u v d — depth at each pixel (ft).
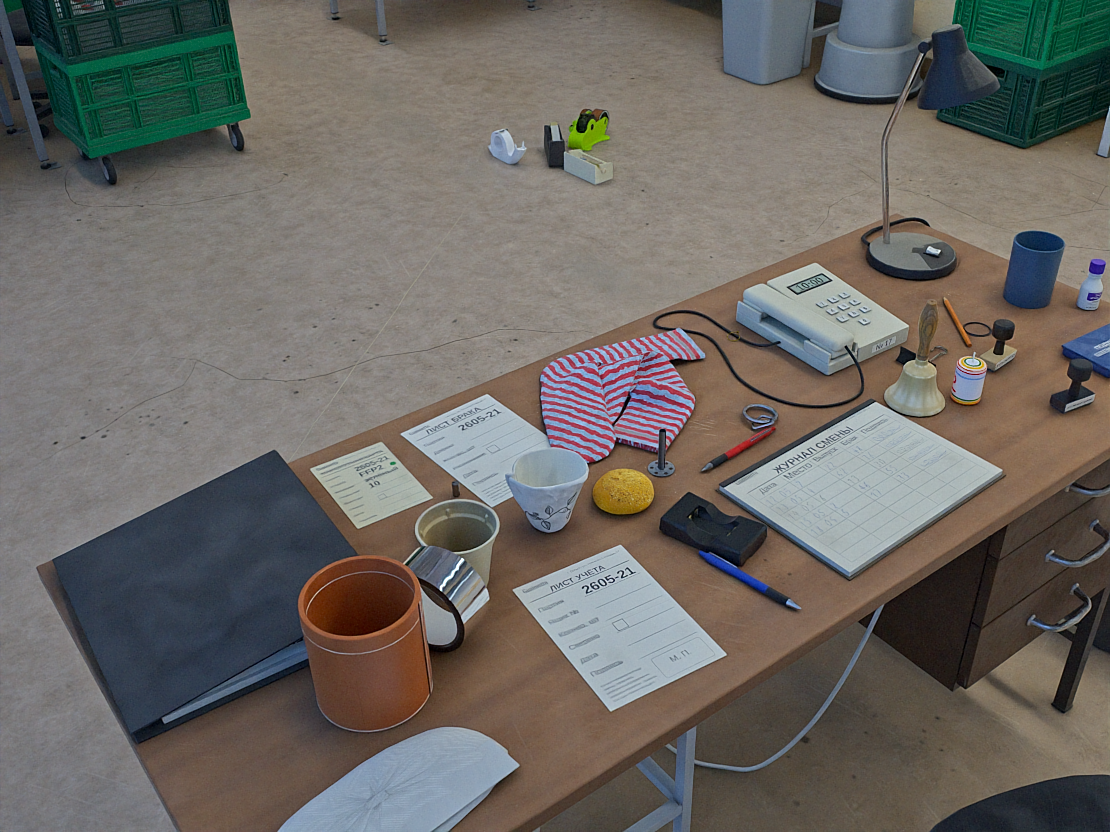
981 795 6.477
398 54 17.572
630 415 5.250
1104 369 5.453
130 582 4.335
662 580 4.404
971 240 12.045
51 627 7.738
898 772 6.617
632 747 3.764
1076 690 6.883
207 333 10.865
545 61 17.131
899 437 5.066
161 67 13.472
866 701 7.049
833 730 6.874
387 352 10.507
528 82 16.391
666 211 12.801
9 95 16.479
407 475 4.972
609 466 4.995
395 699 3.788
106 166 13.577
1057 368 5.539
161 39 13.300
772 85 16.043
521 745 3.781
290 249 12.261
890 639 5.996
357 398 9.904
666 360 5.553
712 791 6.542
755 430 5.185
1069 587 5.901
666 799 6.506
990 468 4.871
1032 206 12.676
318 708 3.930
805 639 4.136
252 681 4.012
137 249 12.350
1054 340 5.747
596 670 4.035
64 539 8.477
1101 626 7.235
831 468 4.897
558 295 11.299
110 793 6.632
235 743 3.817
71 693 7.258
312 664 3.769
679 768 5.698
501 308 11.117
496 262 11.902
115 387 10.140
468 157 14.201
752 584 4.345
